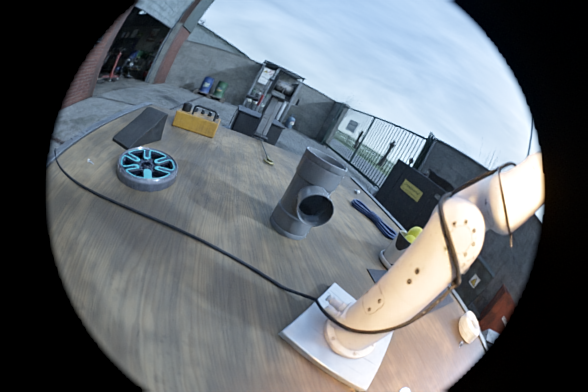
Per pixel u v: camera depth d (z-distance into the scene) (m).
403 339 0.340
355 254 0.627
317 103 7.840
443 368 0.225
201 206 0.471
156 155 0.507
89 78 1.234
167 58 4.578
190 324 0.215
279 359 0.227
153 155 0.503
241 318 0.272
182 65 5.538
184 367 0.144
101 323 0.102
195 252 0.344
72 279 0.102
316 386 0.192
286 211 0.523
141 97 2.807
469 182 0.227
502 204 0.136
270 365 0.211
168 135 0.722
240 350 0.217
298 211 0.458
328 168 0.460
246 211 0.555
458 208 0.179
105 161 0.365
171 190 0.456
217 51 5.690
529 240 1.024
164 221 0.360
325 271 0.484
